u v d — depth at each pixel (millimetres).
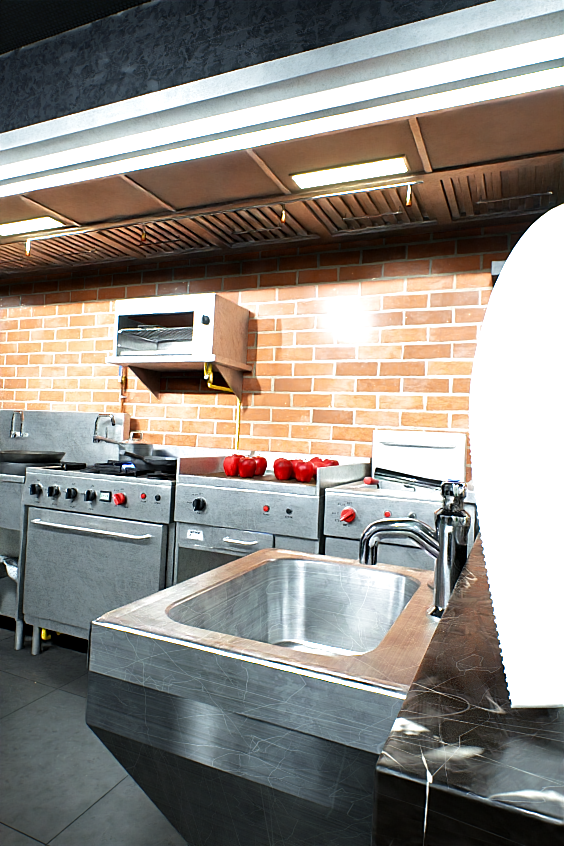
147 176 2098
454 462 2269
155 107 1754
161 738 474
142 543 2139
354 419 2613
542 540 222
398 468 2364
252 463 2122
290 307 2779
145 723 481
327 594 785
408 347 2518
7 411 3427
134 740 486
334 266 2692
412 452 2342
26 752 1710
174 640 472
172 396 3054
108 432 3081
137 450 2723
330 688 411
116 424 3060
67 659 2401
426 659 266
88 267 3301
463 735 198
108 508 2219
